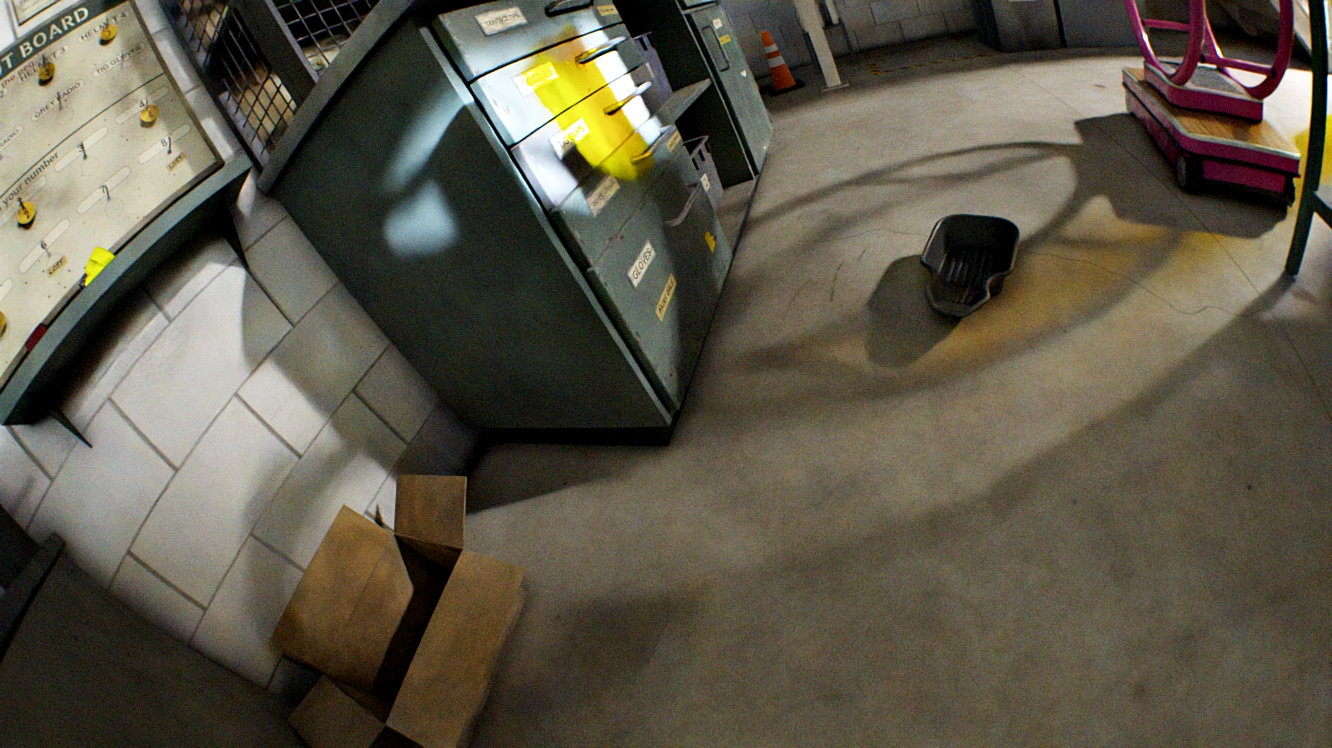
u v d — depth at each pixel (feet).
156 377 1.838
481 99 1.707
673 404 2.801
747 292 4.047
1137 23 2.105
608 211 2.374
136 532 1.578
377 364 3.302
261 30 1.529
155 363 1.836
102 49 1.082
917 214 3.706
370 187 2.197
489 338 2.840
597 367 2.670
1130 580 1.108
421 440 3.590
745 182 5.068
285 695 2.155
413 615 2.746
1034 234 2.787
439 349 3.168
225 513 2.150
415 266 2.570
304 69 1.690
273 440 2.529
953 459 2.069
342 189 2.277
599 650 2.238
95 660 0.713
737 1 10.115
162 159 1.721
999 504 1.764
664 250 2.856
